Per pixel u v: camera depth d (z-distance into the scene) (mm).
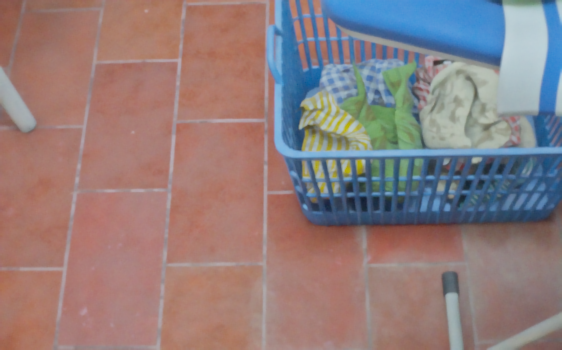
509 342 1496
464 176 1585
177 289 1691
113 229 1764
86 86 1958
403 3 855
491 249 1721
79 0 2098
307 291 1684
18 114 1853
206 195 1801
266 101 1926
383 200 1663
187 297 1682
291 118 1676
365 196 1784
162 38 2027
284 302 1673
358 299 1672
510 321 1640
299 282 1694
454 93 1674
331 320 1651
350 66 1812
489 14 846
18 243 1751
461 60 856
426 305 1662
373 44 1854
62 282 1705
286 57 1686
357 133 1624
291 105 1686
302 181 1601
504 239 1732
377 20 847
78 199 1803
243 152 1855
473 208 1701
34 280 1707
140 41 2024
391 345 1621
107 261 1726
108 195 1806
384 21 846
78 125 1903
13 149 1872
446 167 1706
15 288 1698
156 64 1986
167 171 1834
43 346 1633
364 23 851
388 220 1737
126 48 2014
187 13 2066
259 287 1690
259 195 1799
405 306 1662
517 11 846
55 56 2007
